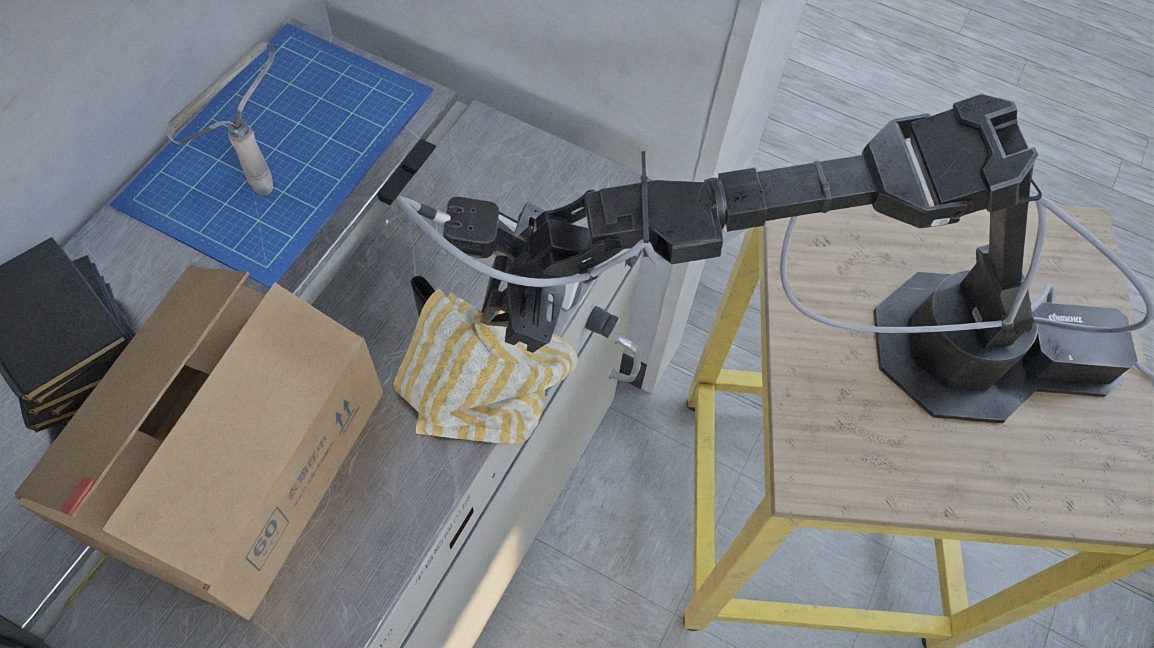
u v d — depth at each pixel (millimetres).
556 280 776
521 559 1609
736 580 1323
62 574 919
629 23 1116
